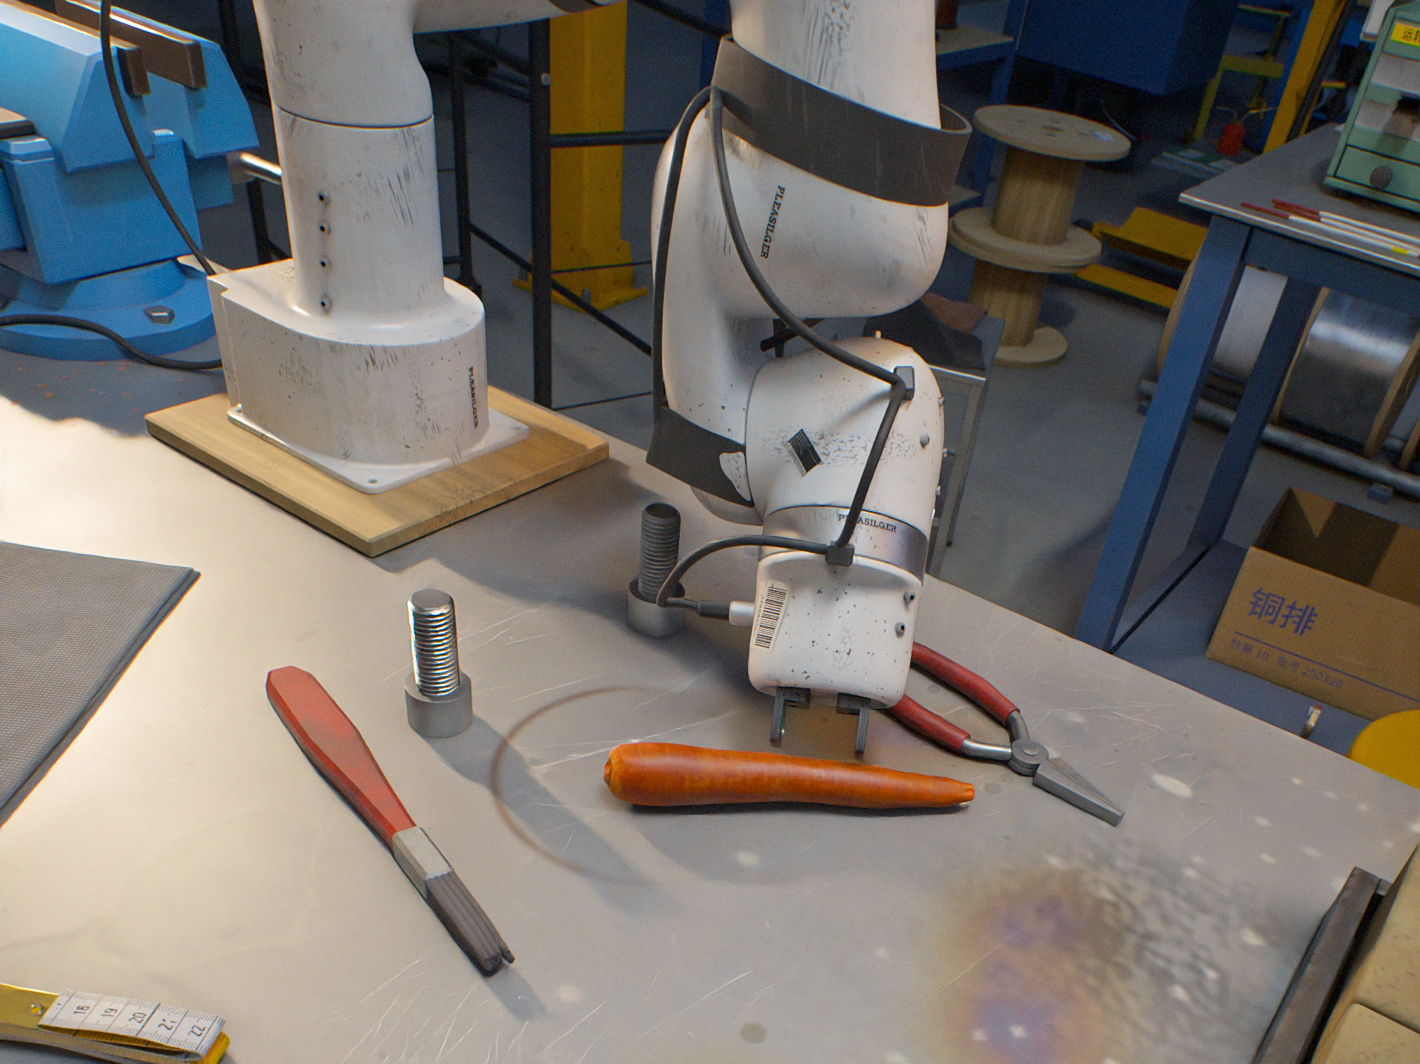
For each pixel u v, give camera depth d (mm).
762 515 586
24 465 706
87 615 610
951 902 554
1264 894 588
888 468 546
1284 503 2128
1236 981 543
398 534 693
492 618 662
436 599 551
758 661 569
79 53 734
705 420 559
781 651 561
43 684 568
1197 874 591
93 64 734
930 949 531
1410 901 491
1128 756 653
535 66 1705
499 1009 475
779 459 559
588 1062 463
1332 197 1611
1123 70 4305
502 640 649
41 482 696
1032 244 3244
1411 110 1504
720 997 495
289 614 639
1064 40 4351
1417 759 1526
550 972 492
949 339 2139
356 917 499
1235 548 2364
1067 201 3203
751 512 586
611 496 775
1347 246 1455
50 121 744
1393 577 2113
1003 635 722
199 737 562
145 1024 425
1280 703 1990
